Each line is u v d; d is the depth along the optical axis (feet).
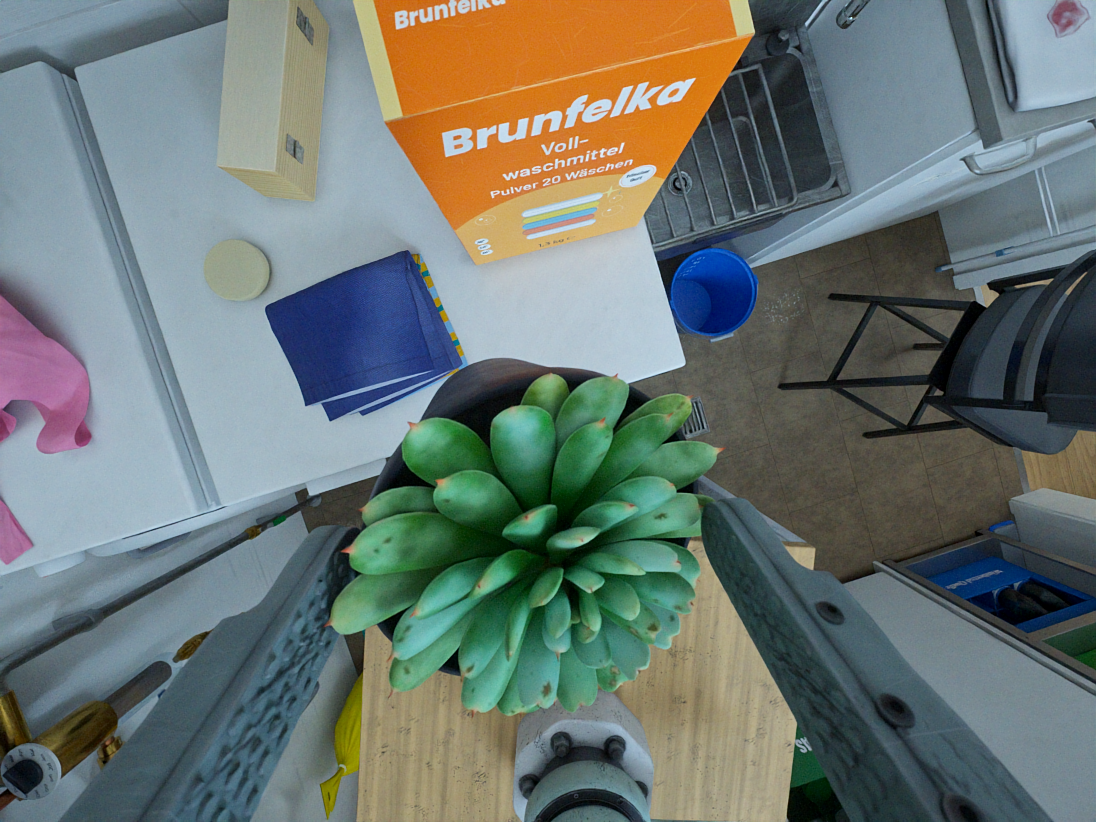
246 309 1.420
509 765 1.547
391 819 1.545
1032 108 1.722
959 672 3.317
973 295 4.805
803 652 0.214
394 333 1.377
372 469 1.725
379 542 0.263
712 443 4.808
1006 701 2.998
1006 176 3.369
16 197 1.386
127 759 0.170
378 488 0.289
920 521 4.905
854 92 2.421
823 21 2.474
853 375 4.812
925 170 2.200
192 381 1.426
